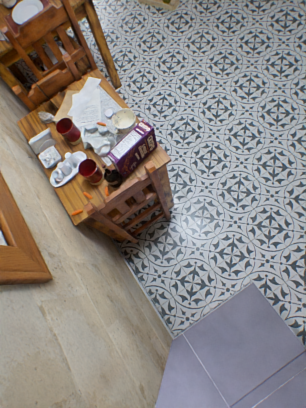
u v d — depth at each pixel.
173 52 2.227
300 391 1.334
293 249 1.613
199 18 2.291
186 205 1.806
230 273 1.630
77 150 1.173
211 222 1.744
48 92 1.270
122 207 1.120
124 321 0.937
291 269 1.581
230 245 1.680
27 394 0.370
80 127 1.203
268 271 1.598
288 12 2.153
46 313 0.531
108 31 2.422
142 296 1.489
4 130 1.079
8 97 1.614
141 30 2.360
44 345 0.464
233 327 1.463
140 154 1.035
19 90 1.172
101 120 1.196
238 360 1.412
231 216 1.734
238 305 1.492
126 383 0.651
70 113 1.228
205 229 1.736
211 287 1.623
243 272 1.619
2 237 0.562
